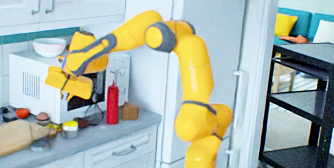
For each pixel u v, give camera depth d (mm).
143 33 1934
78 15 2444
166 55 2591
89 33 2159
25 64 2462
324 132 3537
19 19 2186
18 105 2548
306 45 4035
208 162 1870
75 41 2146
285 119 5665
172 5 2528
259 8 2951
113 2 2610
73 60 2044
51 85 2244
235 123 3060
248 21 3025
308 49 3881
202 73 1821
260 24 2964
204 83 1822
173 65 2575
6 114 2499
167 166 2710
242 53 3084
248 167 3189
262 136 4132
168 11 2538
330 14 8015
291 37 7658
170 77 2599
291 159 4110
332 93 3453
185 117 1786
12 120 2374
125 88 2656
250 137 3132
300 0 8263
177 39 1837
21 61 2476
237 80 3135
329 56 3684
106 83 2582
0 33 2131
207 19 2679
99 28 2829
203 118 1798
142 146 2623
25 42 2631
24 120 2441
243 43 3069
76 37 2143
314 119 3618
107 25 2791
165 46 1825
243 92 3125
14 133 2222
